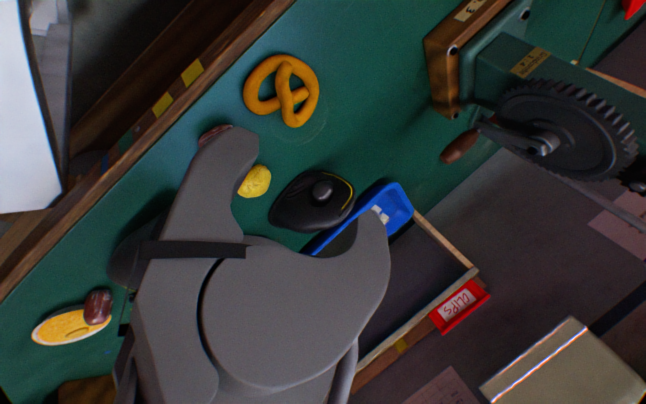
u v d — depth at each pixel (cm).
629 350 55.0
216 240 8.4
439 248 78.4
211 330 6.8
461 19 32.1
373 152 44.9
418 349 71.4
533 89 27.0
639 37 75.5
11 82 20.5
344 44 28.5
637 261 59.5
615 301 58.8
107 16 70.5
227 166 10.9
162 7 75.2
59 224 24.8
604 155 25.9
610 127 23.4
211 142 11.7
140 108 77.7
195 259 7.7
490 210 76.2
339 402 9.9
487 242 73.6
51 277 27.9
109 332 38.8
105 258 30.0
